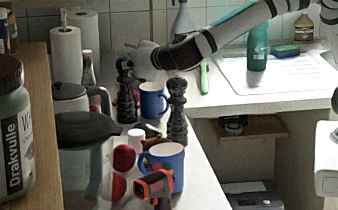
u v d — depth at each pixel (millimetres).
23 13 3004
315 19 3212
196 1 3100
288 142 3209
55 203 1075
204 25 3142
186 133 2300
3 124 1035
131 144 2268
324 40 3214
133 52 2033
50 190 1108
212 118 3307
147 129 2364
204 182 2113
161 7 3085
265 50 2873
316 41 3204
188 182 2113
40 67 1571
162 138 2211
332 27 2067
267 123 3252
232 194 2895
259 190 2911
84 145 1423
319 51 3083
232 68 2936
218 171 3404
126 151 2134
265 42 2861
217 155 3375
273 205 2820
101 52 3105
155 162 2016
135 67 2037
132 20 3085
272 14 1967
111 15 3064
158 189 1814
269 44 3176
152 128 2371
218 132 3175
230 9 3136
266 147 3400
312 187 2963
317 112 2846
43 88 1466
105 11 3054
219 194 2052
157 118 2500
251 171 3431
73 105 2091
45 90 1457
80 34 2728
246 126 3227
